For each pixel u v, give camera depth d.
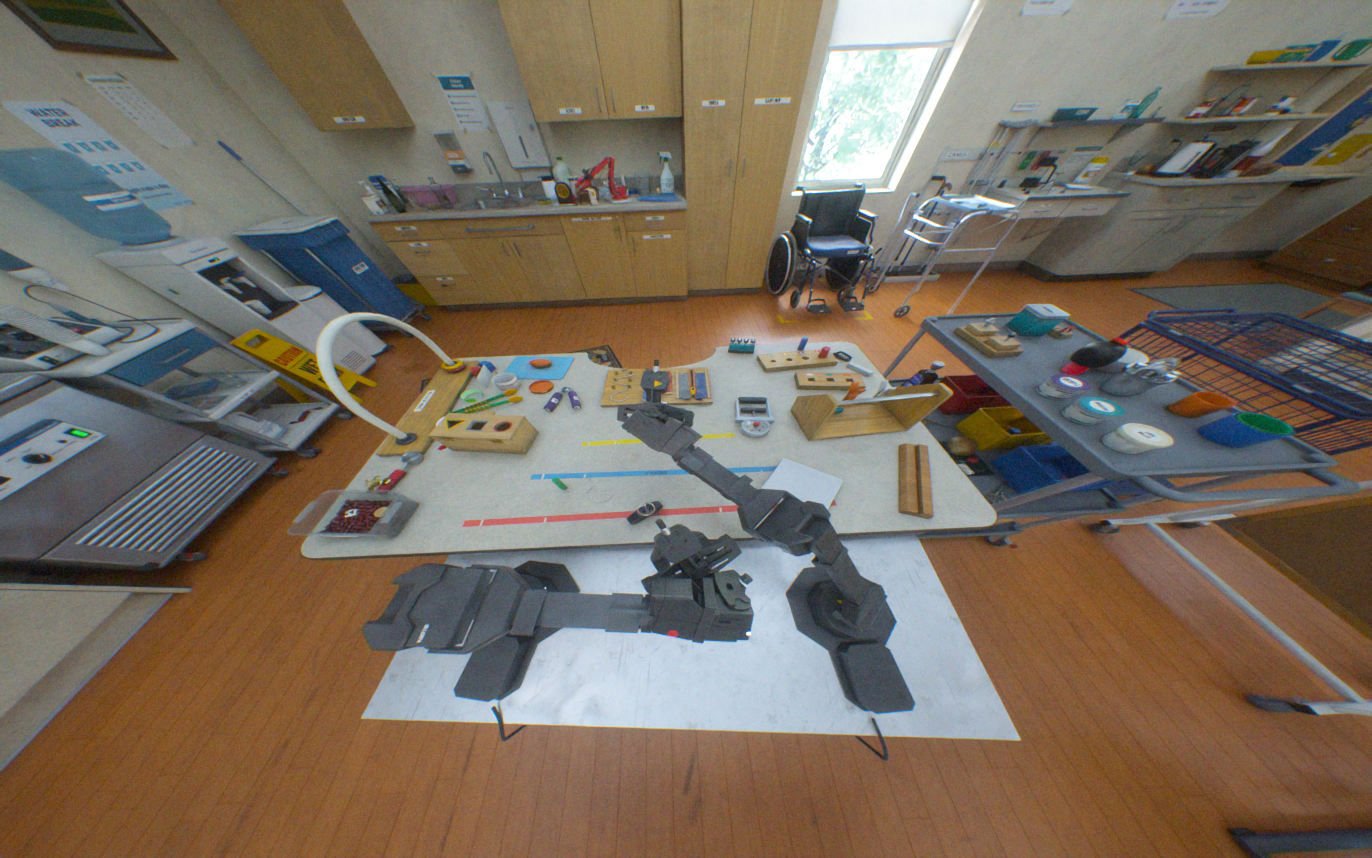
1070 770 0.875
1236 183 2.270
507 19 1.610
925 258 3.144
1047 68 2.023
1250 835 0.778
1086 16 1.844
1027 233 2.960
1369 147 2.389
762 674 0.584
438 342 2.574
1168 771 0.869
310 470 1.685
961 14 1.873
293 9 1.556
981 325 0.943
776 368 1.030
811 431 0.803
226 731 0.978
